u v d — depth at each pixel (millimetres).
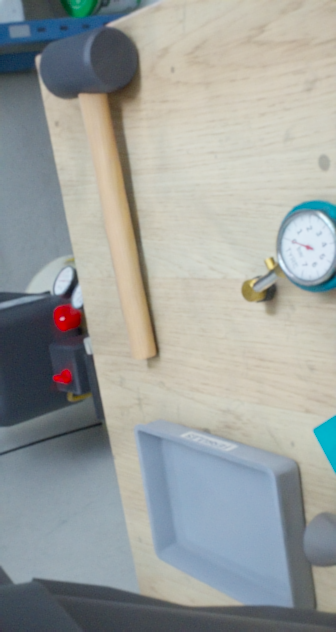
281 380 713
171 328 826
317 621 84
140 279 828
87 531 1283
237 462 786
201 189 737
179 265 790
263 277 662
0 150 2171
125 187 831
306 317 670
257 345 727
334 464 572
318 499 712
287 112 634
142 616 80
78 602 81
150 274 832
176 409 853
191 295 786
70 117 881
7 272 2197
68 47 759
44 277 1689
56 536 1286
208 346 784
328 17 582
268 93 645
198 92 709
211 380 793
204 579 830
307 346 677
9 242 2196
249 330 731
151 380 878
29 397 1404
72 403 1461
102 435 1737
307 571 736
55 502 1422
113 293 897
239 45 657
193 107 719
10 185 2190
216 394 792
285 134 641
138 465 943
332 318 648
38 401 1413
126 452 958
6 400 1384
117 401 946
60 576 1154
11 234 2198
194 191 746
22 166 2206
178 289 801
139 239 833
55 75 781
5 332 1376
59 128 904
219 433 804
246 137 676
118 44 748
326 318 653
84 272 936
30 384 1404
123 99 798
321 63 596
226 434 795
